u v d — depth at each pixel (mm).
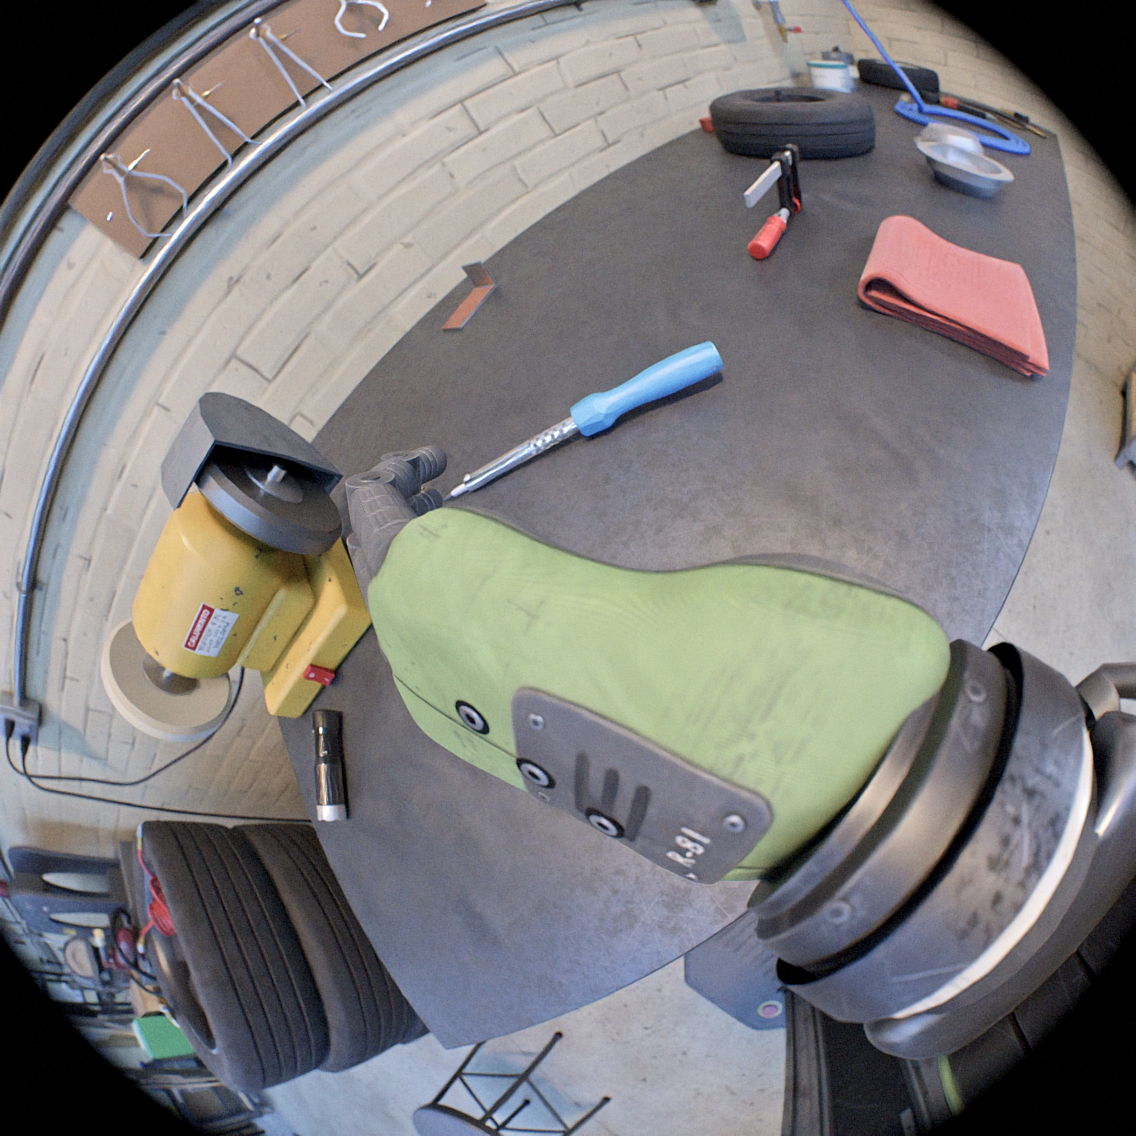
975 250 192
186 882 348
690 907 163
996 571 148
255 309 383
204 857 429
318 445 521
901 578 176
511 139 409
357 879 250
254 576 246
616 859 190
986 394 172
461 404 387
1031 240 155
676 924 162
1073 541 570
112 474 347
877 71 333
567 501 287
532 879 203
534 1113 549
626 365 311
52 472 253
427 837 240
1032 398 151
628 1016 677
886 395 208
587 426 282
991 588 148
